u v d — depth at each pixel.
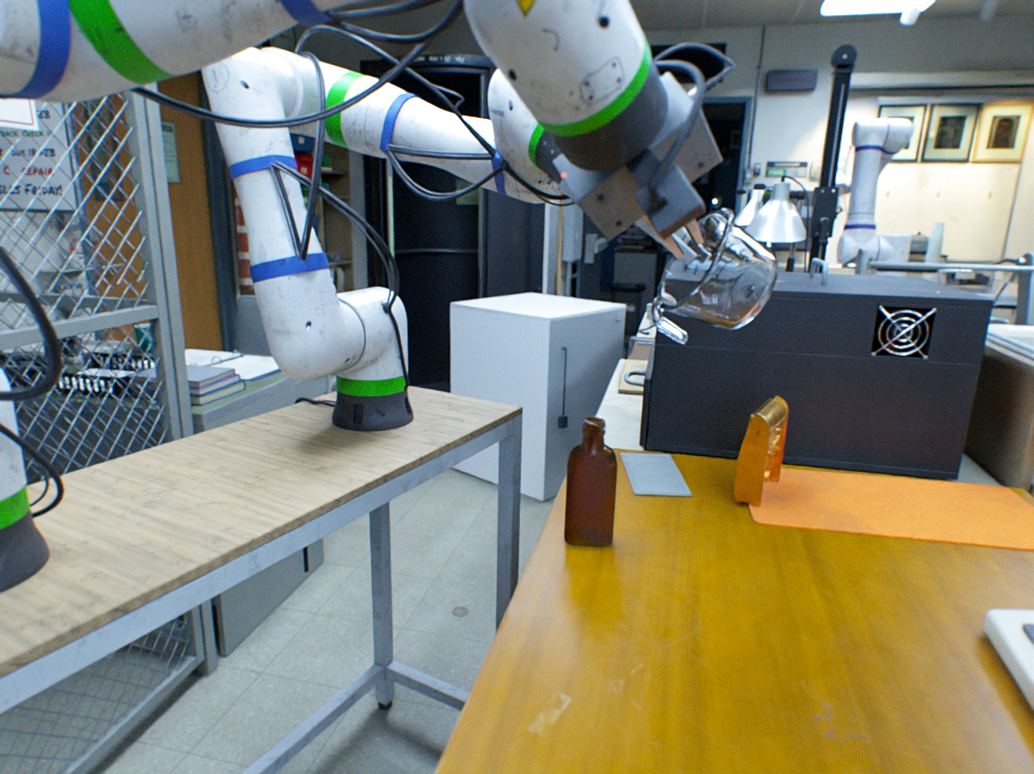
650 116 0.552
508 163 1.043
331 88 1.150
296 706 1.839
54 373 0.561
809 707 0.581
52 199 1.666
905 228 5.155
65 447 1.977
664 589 0.755
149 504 0.951
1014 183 4.924
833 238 5.300
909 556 0.839
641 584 0.764
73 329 1.419
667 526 0.904
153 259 1.618
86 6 0.546
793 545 0.860
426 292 4.941
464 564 2.575
